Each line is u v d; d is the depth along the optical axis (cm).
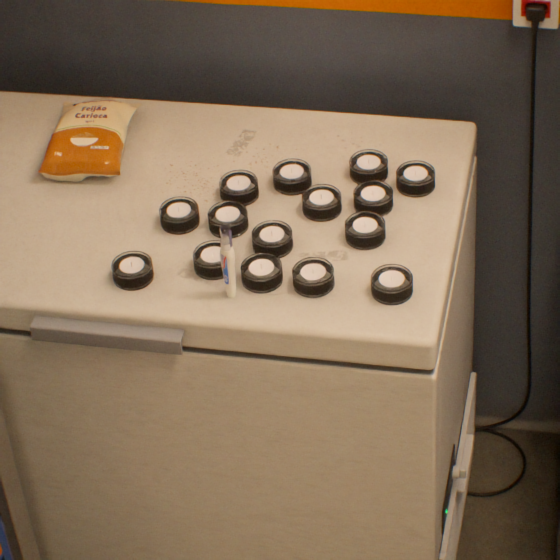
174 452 271.2
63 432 273.5
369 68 290.0
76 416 270.1
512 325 323.9
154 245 263.1
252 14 287.3
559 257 310.0
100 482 280.4
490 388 336.7
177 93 302.2
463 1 276.9
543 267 312.4
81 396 266.5
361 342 245.2
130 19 293.1
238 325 248.5
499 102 289.3
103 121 280.3
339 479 267.5
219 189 272.7
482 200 304.7
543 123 290.3
